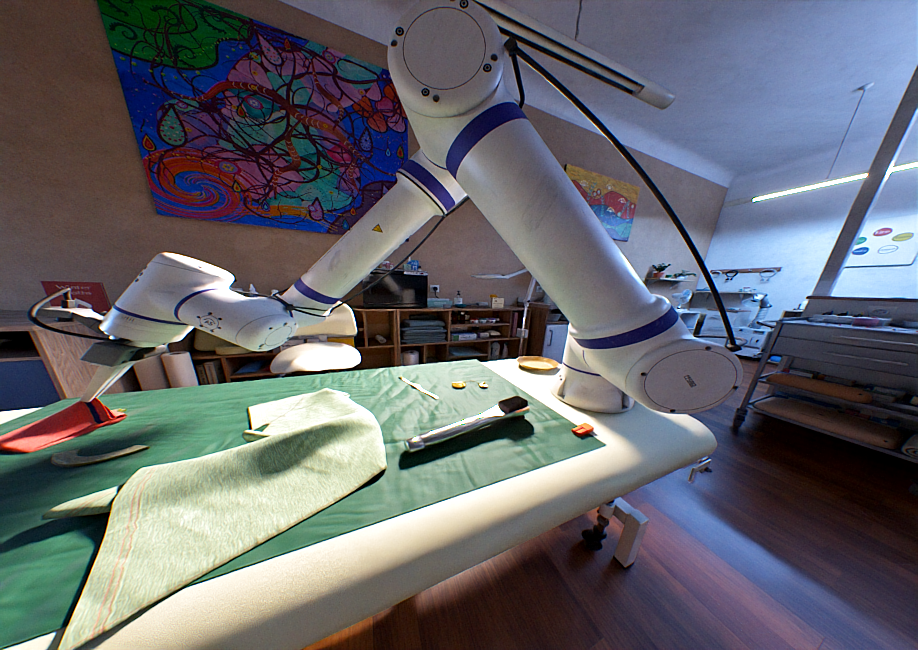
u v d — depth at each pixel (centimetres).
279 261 163.3
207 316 39.2
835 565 71.4
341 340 159.3
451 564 25.9
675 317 34.7
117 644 18.0
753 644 54.5
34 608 19.5
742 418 141.1
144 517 26.7
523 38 95.7
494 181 31.5
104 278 134.7
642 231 294.0
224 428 44.0
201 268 41.0
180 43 120.5
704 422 149.9
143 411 48.6
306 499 29.8
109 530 25.2
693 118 223.6
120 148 124.5
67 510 26.1
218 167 137.5
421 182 43.7
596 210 253.2
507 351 243.3
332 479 32.9
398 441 42.1
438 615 57.4
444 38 25.8
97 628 18.3
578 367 57.2
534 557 70.6
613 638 54.6
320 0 136.7
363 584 23.0
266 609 20.6
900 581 67.8
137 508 27.3
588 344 39.4
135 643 18.2
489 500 31.3
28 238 121.2
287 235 161.1
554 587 63.7
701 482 101.4
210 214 141.5
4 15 103.0
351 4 140.3
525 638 54.1
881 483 104.4
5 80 107.1
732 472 107.9
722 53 163.1
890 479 107.0
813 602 62.4
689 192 307.9
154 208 134.8
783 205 295.3
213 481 30.9
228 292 43.2
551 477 35.6
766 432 141.2
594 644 53.6
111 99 119.3
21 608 19.5
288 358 114.1
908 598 64.0
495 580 64.7
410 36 25.9
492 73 26.5
